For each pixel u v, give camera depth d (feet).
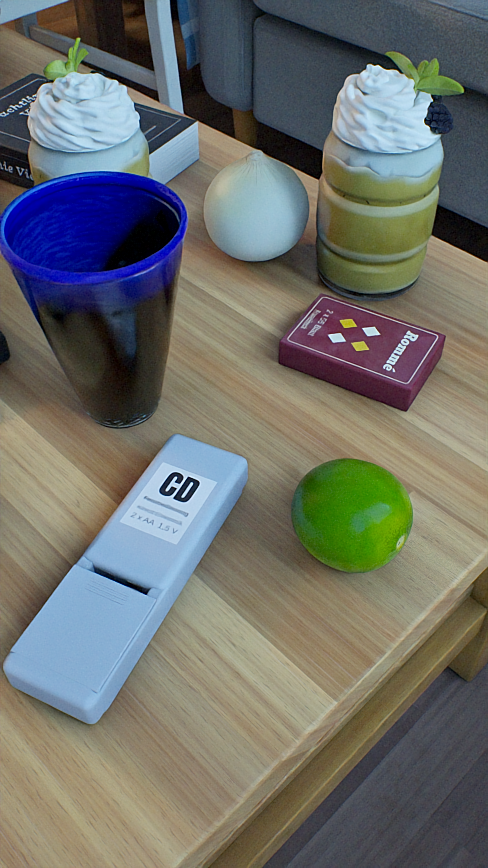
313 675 1.282
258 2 4.111
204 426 1.659
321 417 1.676
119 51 5.364
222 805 1.146
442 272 2.025
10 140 2.257
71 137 1.645
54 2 3.774
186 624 1.345
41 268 1.280
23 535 1.470
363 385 1.695
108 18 5.177
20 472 1.574
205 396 1.719
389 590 1.389
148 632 1.289
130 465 1.586
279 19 4.312
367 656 1.304
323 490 1.315
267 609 1.364
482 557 1.441
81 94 1.626
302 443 1.626
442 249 2.094
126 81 5.529
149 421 1.669
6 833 1.121
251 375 1.764
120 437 1.638
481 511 1.506
